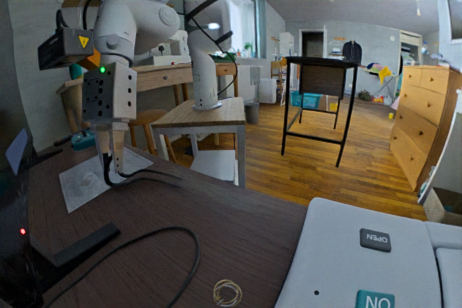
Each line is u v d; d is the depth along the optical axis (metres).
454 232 0.055
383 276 0.059
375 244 0.078
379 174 0.991
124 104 0.213
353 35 3.616
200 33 0.524
